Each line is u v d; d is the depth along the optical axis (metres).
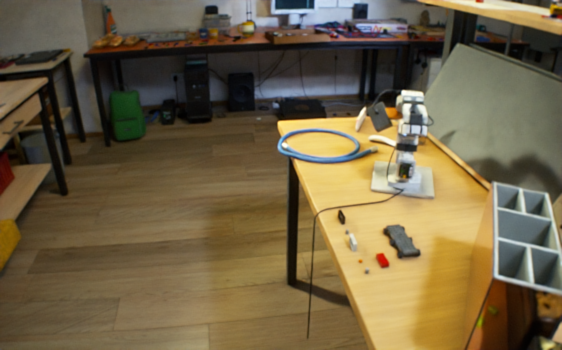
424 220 0.893
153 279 1.768
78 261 1.864
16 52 2.840
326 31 3.218
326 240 0.862
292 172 1.483
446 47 1.366
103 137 3.227
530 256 0.515
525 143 0.944
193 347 1.443
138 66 3.625
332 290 1.707
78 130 3.085
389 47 3.029
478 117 1.127
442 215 0.909
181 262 1.874
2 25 2.733
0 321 1.506
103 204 2.322
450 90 1.285
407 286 0.710
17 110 1.837
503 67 1.095
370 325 0.633
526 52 4.130
